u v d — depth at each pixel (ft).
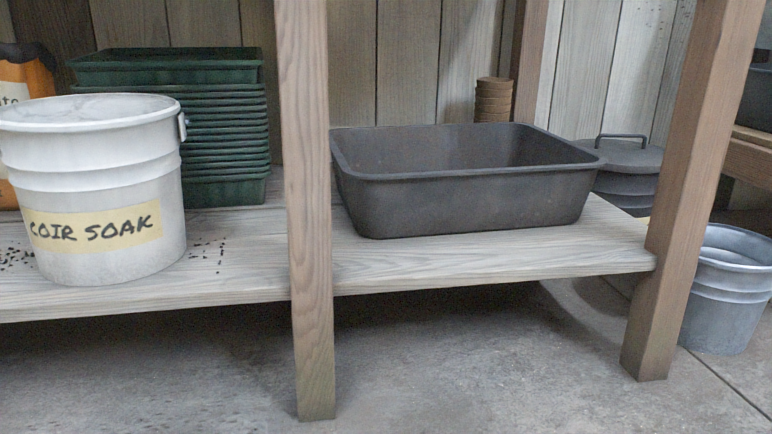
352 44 3.735
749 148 3.417
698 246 2.372
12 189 2.801
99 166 1.944
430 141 3.364
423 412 2.415
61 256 2.071
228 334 2.970
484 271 2.286
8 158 1.967
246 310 3.202
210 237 2.579
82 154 1.910
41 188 1.951
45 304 2.001
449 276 2.261
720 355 2.829
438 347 2.878
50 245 2.060
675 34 4.125
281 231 2.654
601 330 3.037
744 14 2.002
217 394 2.517
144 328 3.016
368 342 2.913
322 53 1.790
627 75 4.181
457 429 2.326
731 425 2.365
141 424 2.335
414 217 2.533
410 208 2.503
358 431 2.310
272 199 3.080
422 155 3.375
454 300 3.334
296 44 1.765
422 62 3.866
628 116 4.315
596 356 2.818
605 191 3.551
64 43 3.424
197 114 2.712
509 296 3.386
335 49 3.728
